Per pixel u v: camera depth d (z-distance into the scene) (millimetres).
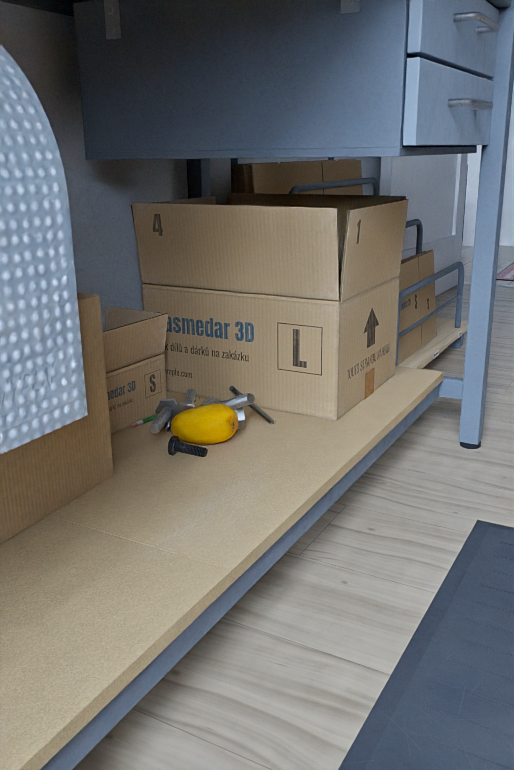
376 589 1042
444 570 1087
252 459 1090
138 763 751
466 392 1494
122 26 1143
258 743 775
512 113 4443
